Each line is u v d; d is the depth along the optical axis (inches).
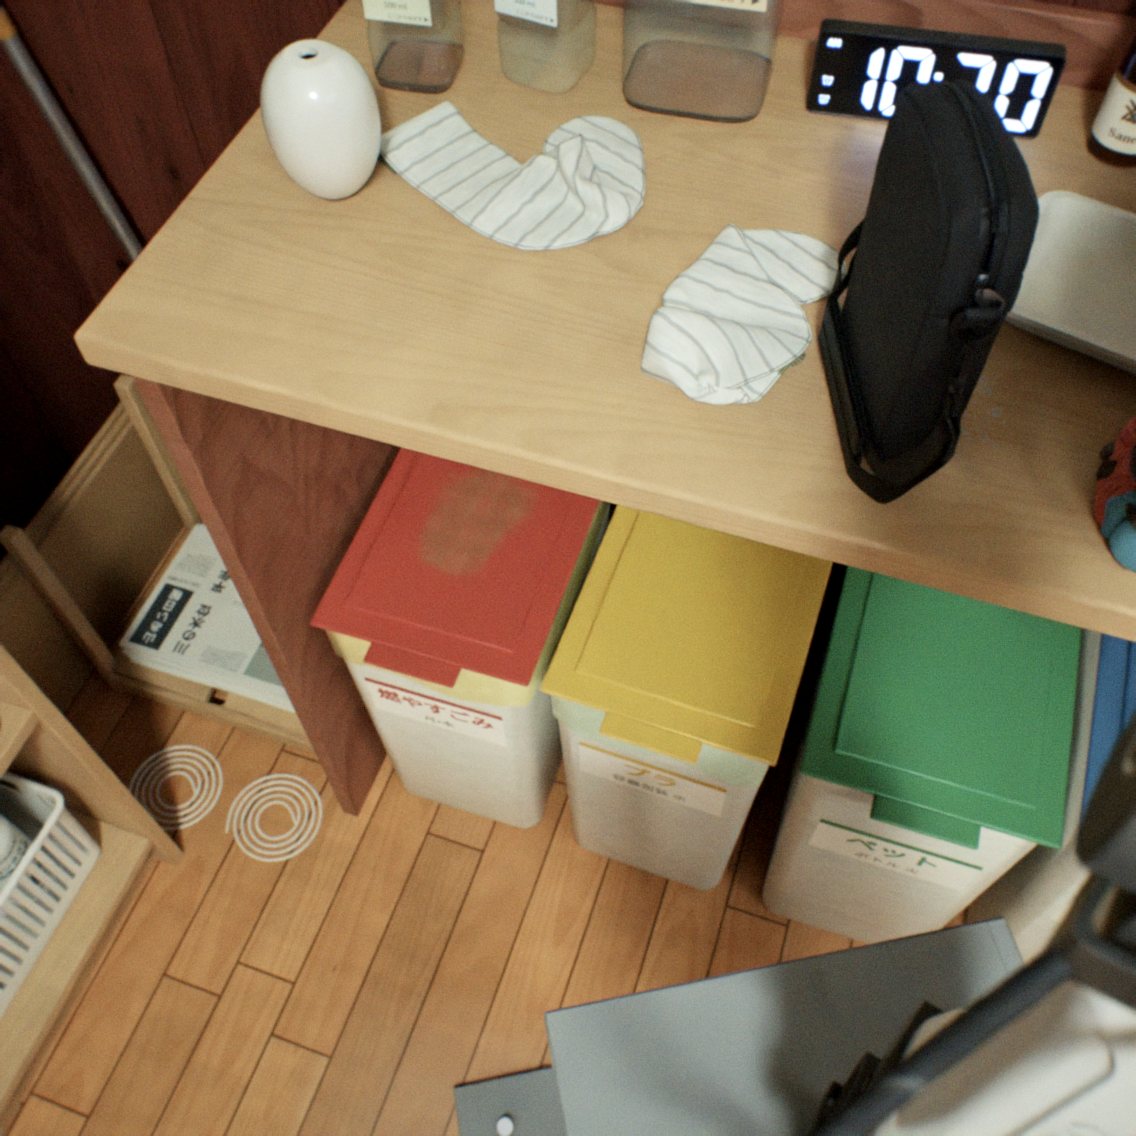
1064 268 27.66
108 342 27.00
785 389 25.75
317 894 53.57
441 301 27.57
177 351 26.77
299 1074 49.15
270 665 56.18
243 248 28.78
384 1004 50.73
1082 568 22.89
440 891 53.56
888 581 42.13
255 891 53.71
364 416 25.71
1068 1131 10.93
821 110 31.37
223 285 28.02
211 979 51.47
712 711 39.26
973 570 22.96
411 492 44.88
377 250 28.65
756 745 38.72
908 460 22.21
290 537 39.93
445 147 30.69
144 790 56.60
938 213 18.90
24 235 51.57
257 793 56.50
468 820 55.50
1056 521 23.55
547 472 25.07
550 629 42.03
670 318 25.05
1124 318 26.67
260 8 39.75
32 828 51.40
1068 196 27.91
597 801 48.20
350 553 43.52
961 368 20.18
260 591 38.80
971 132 19.18
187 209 29.68
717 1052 20.92
